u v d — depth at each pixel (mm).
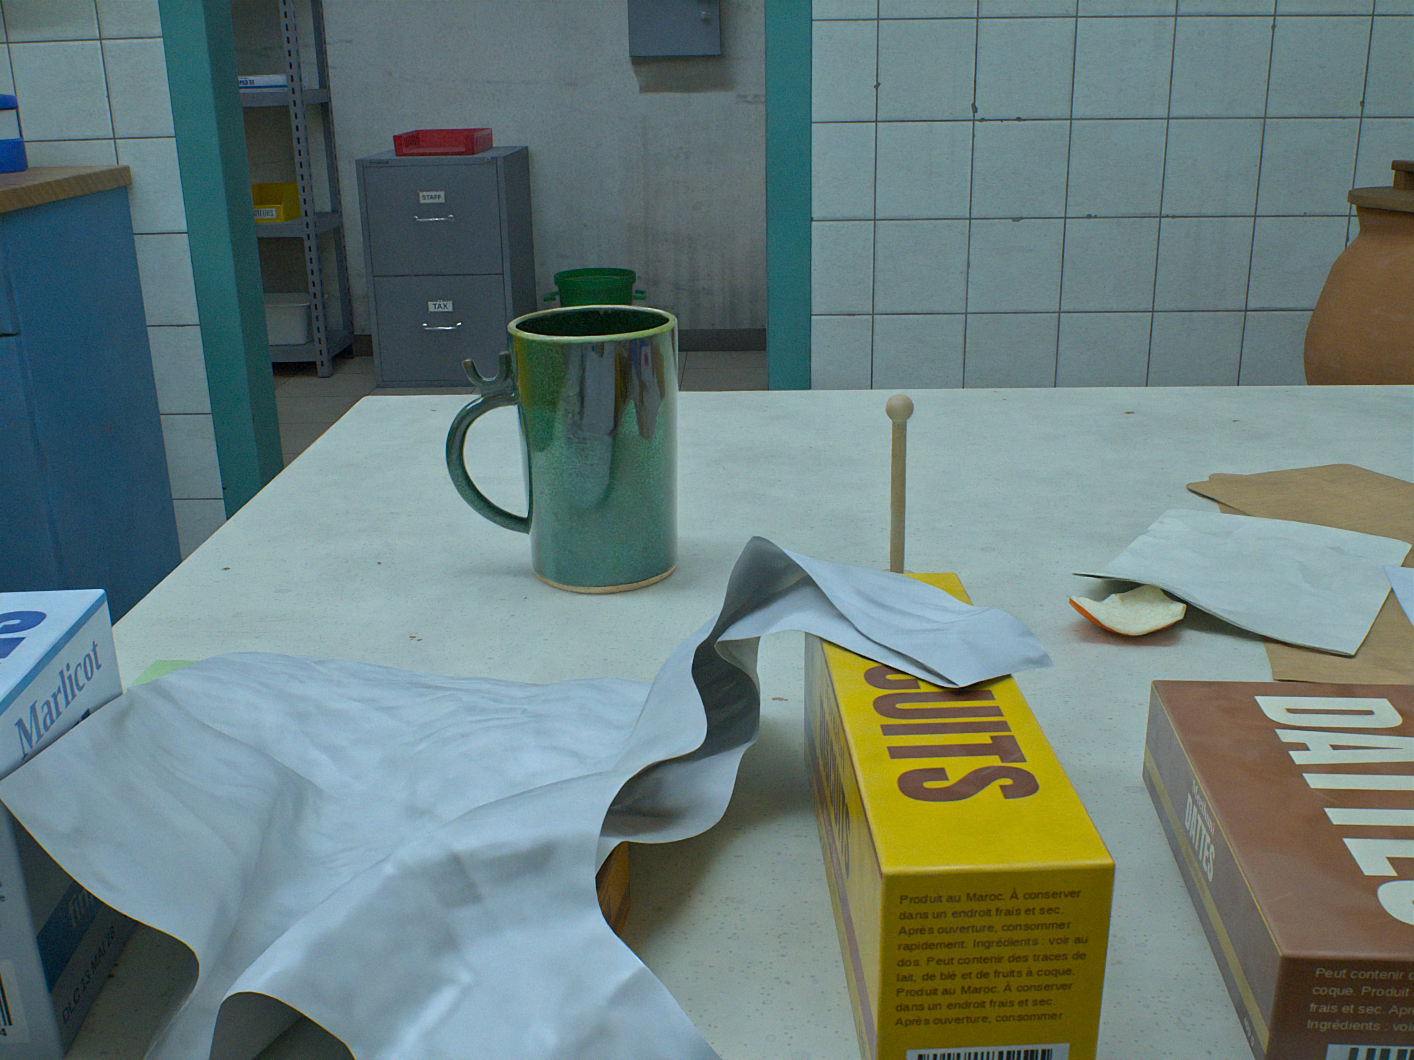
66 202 1972
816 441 941
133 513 2189
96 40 2098
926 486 840
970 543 742
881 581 474
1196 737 445
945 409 1018
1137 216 2149
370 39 4558
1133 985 389
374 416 1030
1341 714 458
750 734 483
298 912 426
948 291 2195
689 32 4445
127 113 2133
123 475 2154
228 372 2262
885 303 2204
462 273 4299
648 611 660
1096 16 2054
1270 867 374
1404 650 593
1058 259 2174
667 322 680
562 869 368
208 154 2147
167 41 2092
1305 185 2127
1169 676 581
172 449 2313
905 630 439
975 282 2189
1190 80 2080
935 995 326
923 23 2063
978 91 2094
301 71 4597
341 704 529
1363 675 572
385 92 4613
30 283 1871
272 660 550
